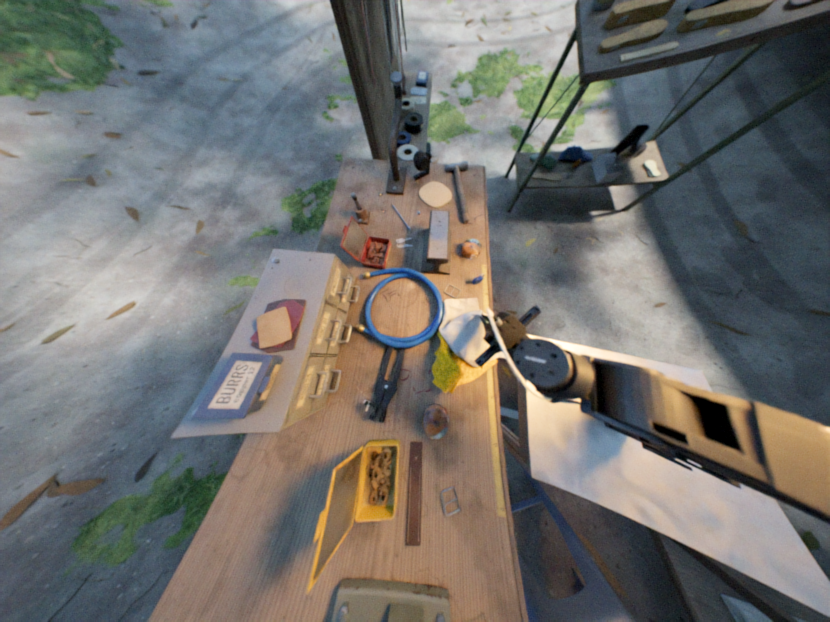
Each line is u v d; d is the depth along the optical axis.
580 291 1.441
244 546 0.383
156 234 1.591
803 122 1.911
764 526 0.467
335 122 2.131
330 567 0.371
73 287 1.437
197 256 1.532
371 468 0.399
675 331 1.341
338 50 2.524
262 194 1.767
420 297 0.546
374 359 0.484
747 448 0.180
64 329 1.340
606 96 2.200
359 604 0.348
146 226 1.613
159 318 1.365
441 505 0.391
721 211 1.663
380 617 0.345
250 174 1.843
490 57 2.505
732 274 1.480
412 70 2.445
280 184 1.814
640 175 1.523
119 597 0.987
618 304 1.405
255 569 0.375
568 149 1.541
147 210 1.663
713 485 0.480
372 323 0.494
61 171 1.748
